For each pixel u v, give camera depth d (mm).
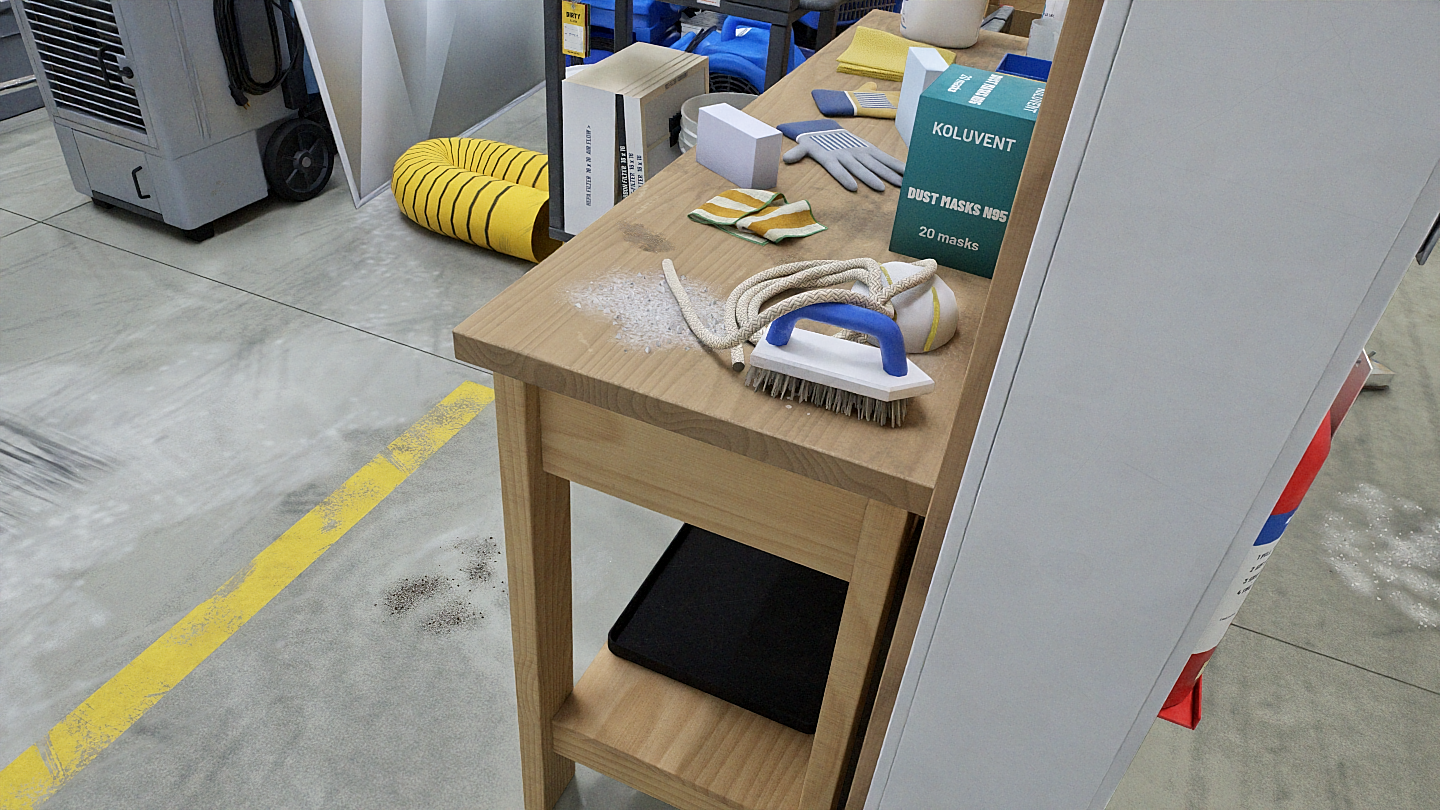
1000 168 1057
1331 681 1796
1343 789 1611
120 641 1652
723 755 1322
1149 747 1647
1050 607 626
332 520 1922
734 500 984
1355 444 2417
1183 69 436
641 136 2380
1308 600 1961
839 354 891
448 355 2412
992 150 1050
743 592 1559
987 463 588
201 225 2726
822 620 1525
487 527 1941
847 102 1543
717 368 935
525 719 1324
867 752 909
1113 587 598
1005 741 707
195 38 2528
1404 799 1605
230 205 2793
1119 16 438
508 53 3741
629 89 2374
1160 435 533
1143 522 565
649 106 2401
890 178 1322
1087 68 455
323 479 2015
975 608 651
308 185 3005
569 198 2565
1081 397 540
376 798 1462
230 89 2654
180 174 2614
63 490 1930
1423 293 3131
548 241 2887
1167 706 1083
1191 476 538
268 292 2580
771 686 1416
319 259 2741
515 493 1078
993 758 721
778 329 884
